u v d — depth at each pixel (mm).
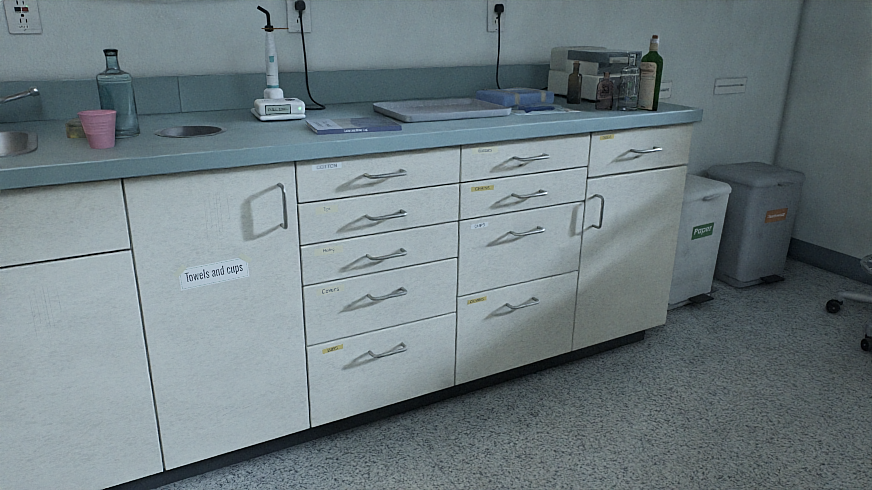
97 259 1368
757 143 3211
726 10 2841
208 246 1474
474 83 2311
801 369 2282
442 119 1799
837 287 2968
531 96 2098
